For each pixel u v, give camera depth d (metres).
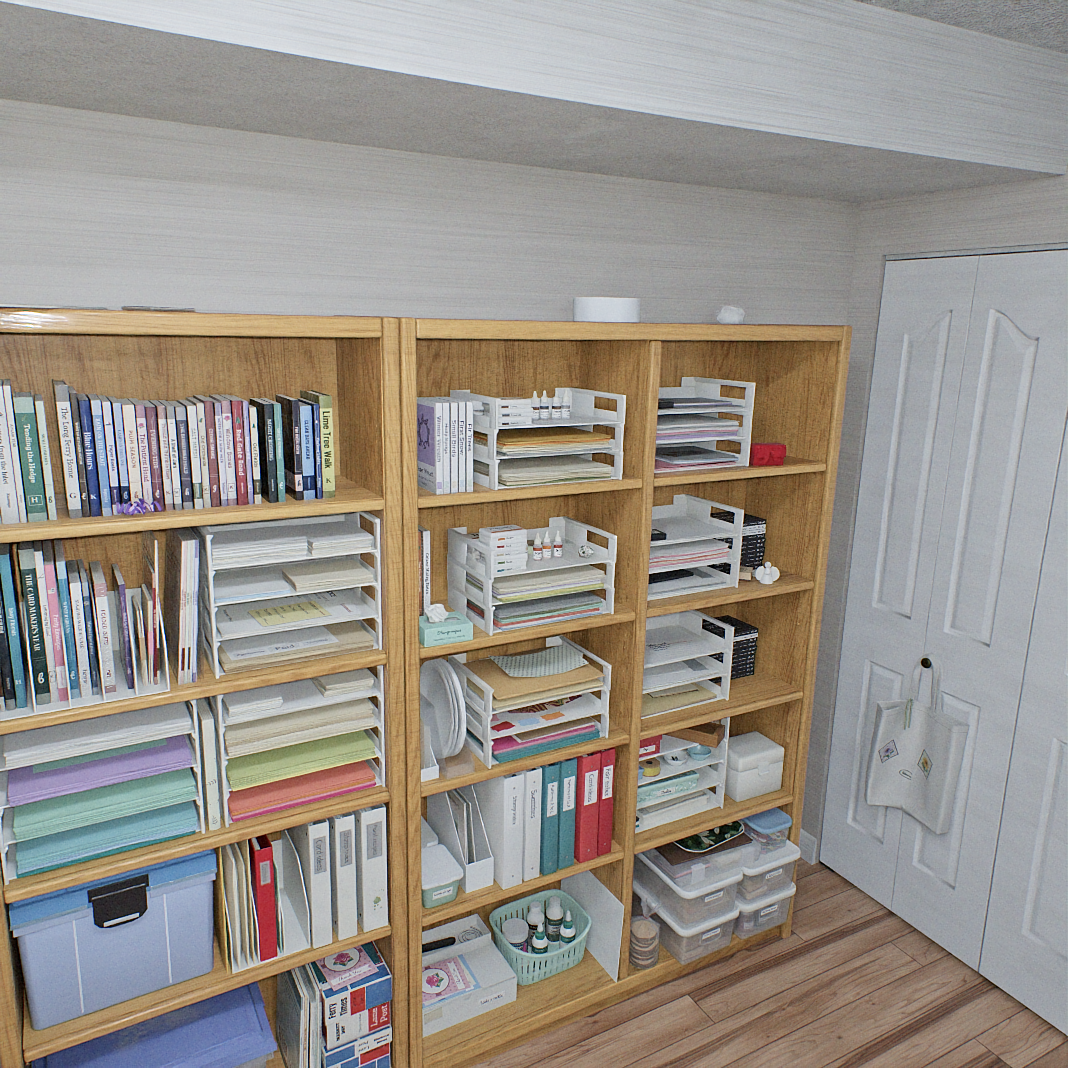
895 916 2.816
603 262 2.249
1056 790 2.310
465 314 2.095
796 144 1.789
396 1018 2.037
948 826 2.574
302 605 1.859
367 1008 2.005
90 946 1.701
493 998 2.267
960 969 2.599
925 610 2.589
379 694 1.887
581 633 2.379
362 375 1.798
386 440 1.717
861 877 2.909
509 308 2.148
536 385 2.203
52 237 1.660
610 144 1.818
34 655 1.545
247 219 1.816
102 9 1.126
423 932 2.388
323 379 1.938
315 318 1.601
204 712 1.745
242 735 1.752
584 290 2.240
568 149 1.880
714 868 2.422
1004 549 2.364
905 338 2.560
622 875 2.325
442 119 1.623
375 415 1.753
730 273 2.457
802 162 1.987
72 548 1.768
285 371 1.894
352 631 1.887
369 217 1.936
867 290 2.641
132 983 1.762
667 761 2.436
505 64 1.394
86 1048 1.797
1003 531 2.364
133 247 1.727
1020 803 2.396
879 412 2.659
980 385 2.375
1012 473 2.327
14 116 1.595
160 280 1.762
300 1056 1.969
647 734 2.243
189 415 1.586
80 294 1.701
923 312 2.499
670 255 2.345
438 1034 2.195
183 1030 1.841
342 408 1.939
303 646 1.792
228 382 1.843
